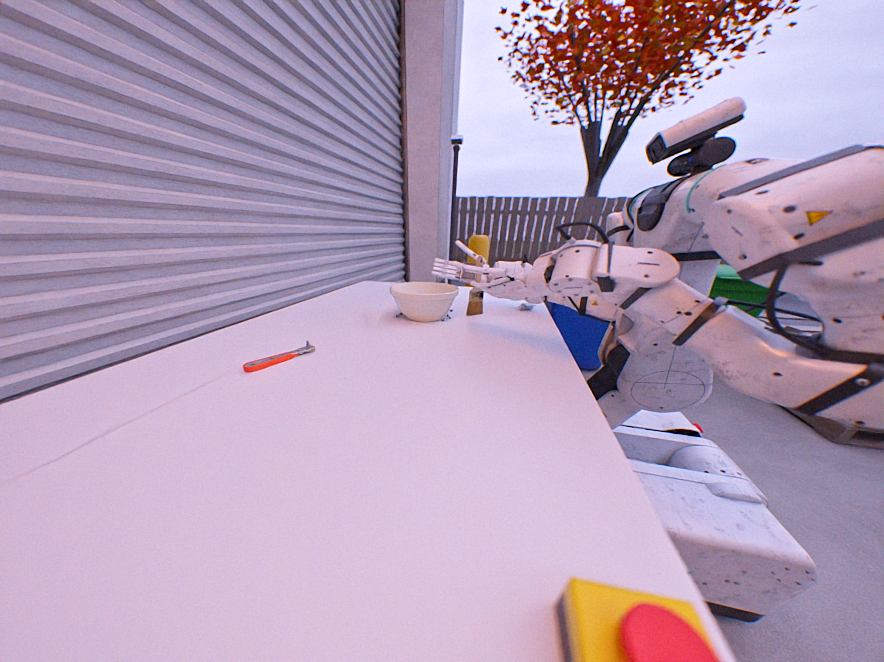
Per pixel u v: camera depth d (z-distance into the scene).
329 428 0.365
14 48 0.397
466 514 0.259
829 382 0.308
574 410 0.416
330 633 0.181
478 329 0.748
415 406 0.415
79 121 0.467
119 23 0.498
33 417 0.369
